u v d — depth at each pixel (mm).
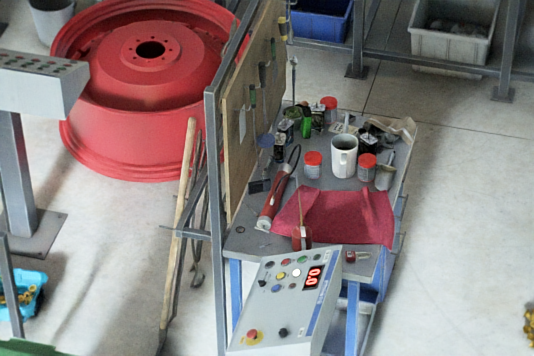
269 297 5407
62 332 6589
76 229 7083
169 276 6120
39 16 8008
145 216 7145
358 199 5970
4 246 5755
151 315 6660
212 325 6611
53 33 8081
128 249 6977
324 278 5350
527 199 7205
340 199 5971
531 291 6745
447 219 7106
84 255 6950
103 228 7086
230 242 5805
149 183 7322
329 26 8008
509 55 7604
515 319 6617
